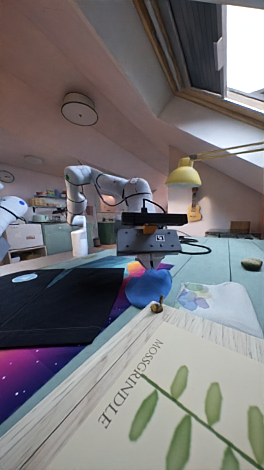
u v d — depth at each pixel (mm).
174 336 144
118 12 610
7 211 393
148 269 292
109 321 207
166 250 310
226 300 233
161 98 1040
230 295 241
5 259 2279
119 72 846
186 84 914
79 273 382
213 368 113
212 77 776
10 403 116
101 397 96
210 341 138
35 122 1595
